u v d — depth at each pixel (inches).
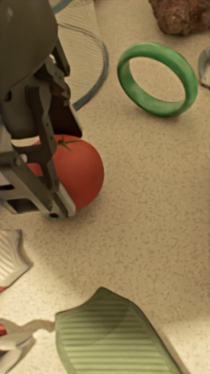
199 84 17.03
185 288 12.25
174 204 13.96
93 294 12.39
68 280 12.98
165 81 17.43
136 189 14.54
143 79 17.71
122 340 11.33
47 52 9.31
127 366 10.94
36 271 13.32
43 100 10.44
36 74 11.00
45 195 10.75
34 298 12.80
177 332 11.57
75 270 13.13
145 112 16.59
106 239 13.60
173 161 14.99
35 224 14.35
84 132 16.47
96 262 13.18
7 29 8.32
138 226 13.69
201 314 11.75
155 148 15.46
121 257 13.15
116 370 10.92
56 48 12.68
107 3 21.48
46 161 11.01
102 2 21.60
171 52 14.07
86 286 12.77
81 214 14.30
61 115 13.69
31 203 10.82
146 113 16.55
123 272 12.85
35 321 12.38
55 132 14.37
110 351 11.21
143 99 16.31
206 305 11.87
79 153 13.05
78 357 11.23
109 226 13.86
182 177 14.53
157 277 12.58
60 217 12.55
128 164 15.22
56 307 12.53
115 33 19.88
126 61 14.89
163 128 15.96
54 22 9.53
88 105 17.32
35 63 9.15
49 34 9.26
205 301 11.94
